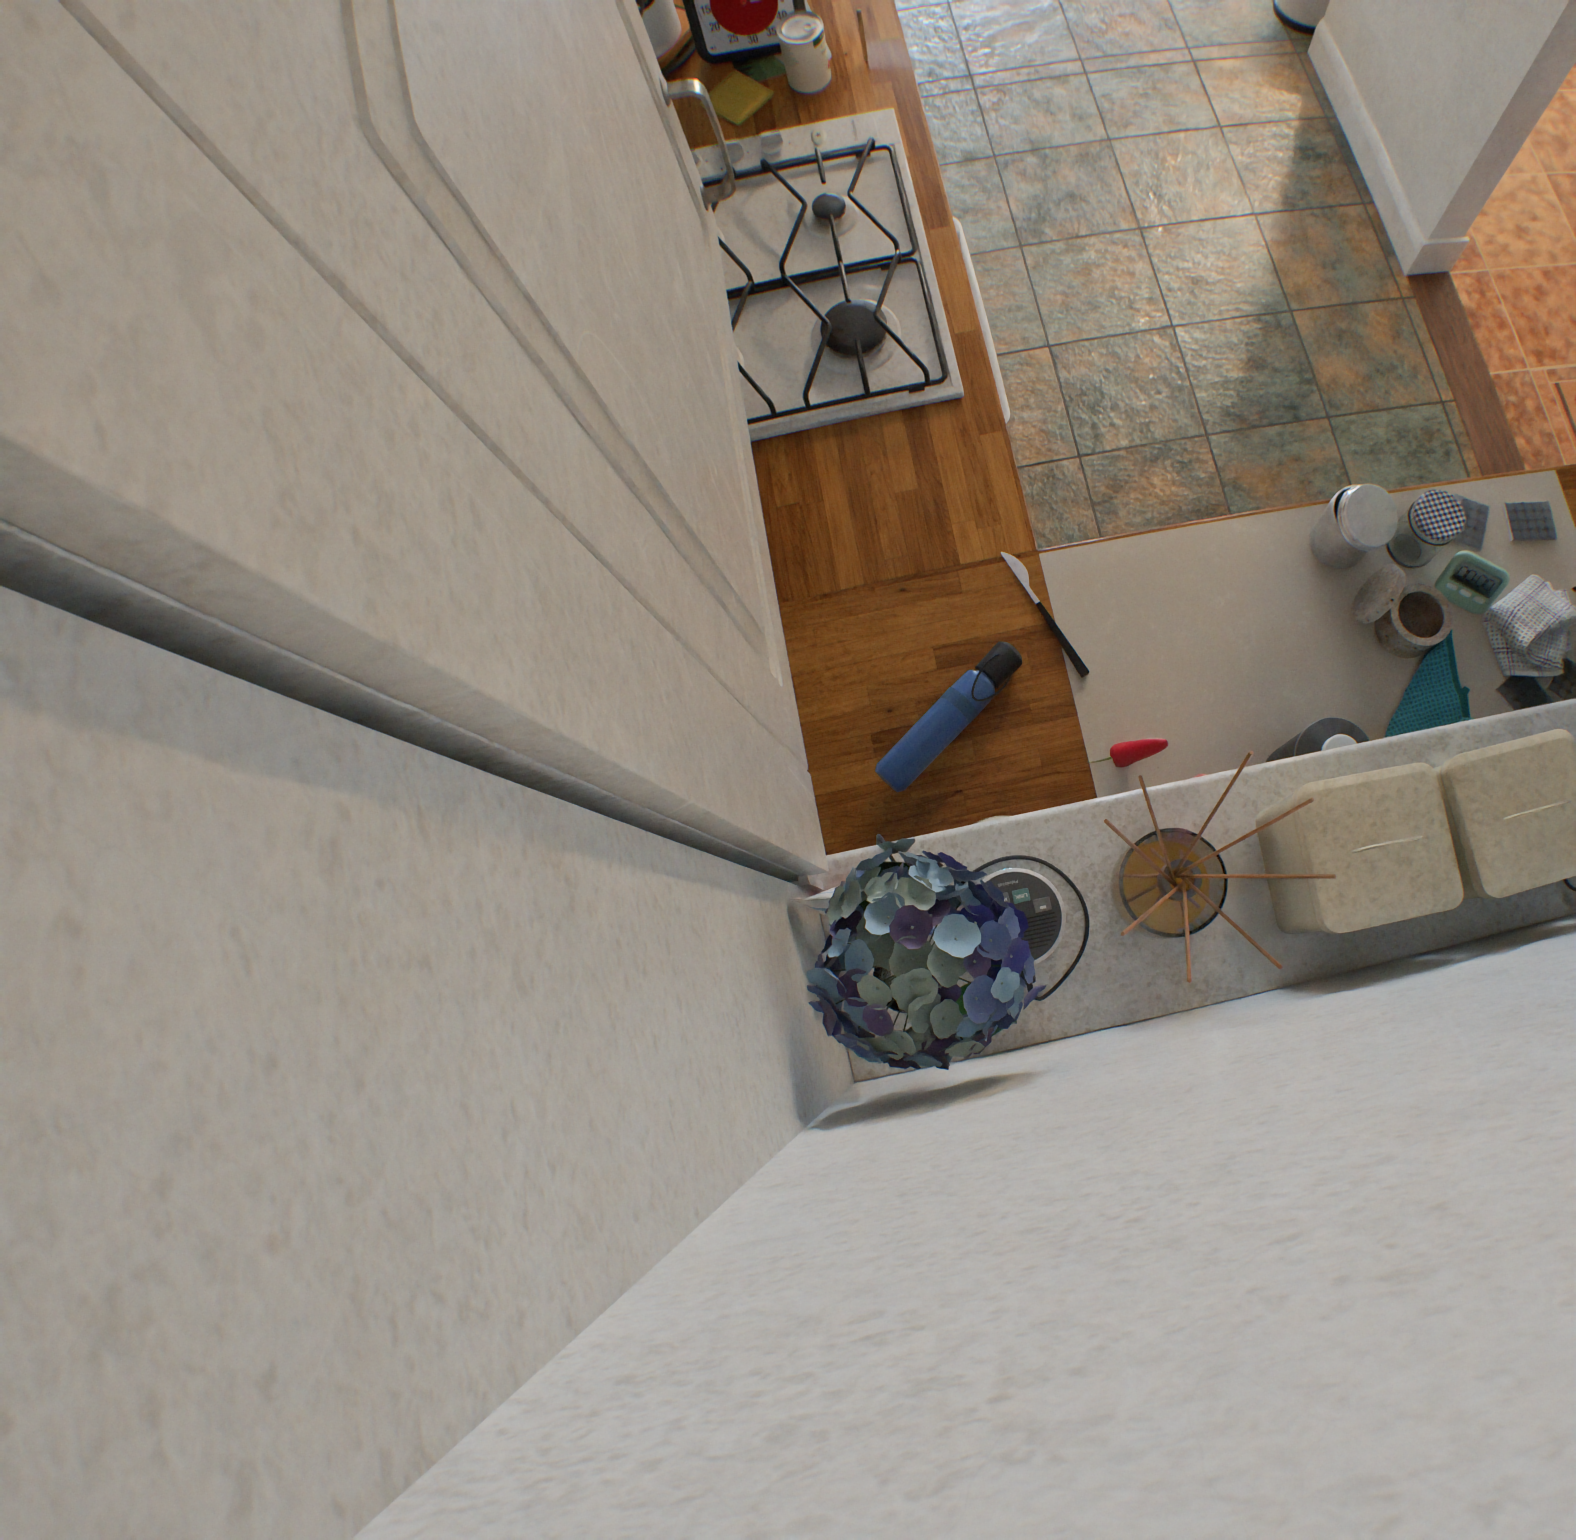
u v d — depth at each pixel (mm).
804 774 778
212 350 148
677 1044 396
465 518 248
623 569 390
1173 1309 196
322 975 182
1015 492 1316
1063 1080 571
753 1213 374
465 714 255
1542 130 2421
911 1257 275
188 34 141
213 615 165
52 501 118
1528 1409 124
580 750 314
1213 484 2275
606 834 367
